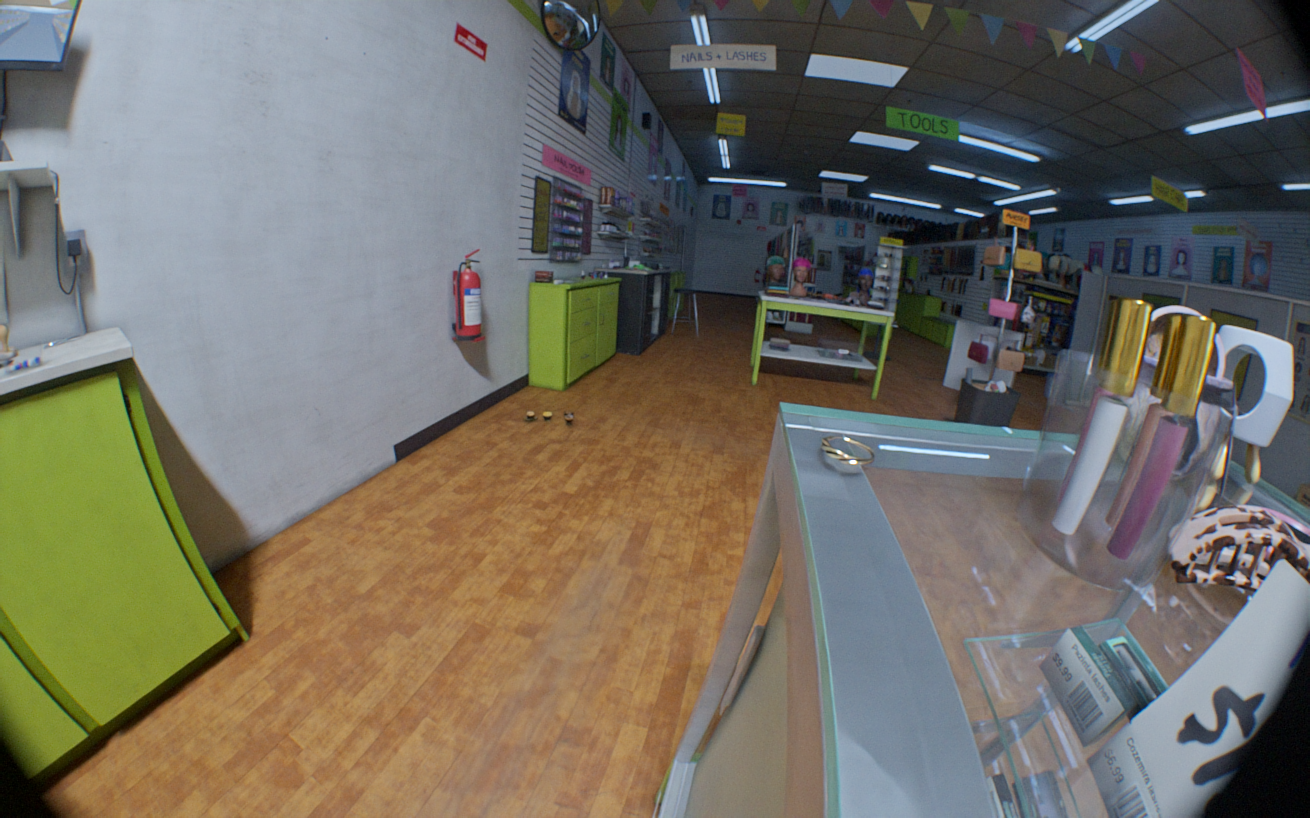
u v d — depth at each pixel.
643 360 3.941
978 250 5.331
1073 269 3.705
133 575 0.339
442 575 1.085
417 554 1.155
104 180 0.397
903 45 2.673
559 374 2.904
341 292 1.331
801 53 3.399
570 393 2.892
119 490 0.352
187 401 0.743
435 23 1.422
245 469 0.945
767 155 7.694
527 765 0.543
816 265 11.261
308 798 0.308
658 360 3.974
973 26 1.956
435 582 1.049
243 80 0.717
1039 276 3.980
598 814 0.447
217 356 0.845
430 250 1.807
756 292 12.010
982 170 5.252
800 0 2.085
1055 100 2.323
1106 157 2.707
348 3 0.961
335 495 1.346
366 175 1.337
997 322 4.332
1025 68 2.125
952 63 2.636
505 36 1.954
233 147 0.768
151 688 0.272
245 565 0.851
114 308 0.496
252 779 0.278
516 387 2.825
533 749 0.584
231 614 0.574
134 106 0.413
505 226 2.421
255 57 0.722
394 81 1.327
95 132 0.327
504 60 2.016
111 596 0.270
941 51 2.522
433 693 0.676
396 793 0.402
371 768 0.437
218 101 0.664
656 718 0.689
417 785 0.436
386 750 0.492
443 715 0.624
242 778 0.266
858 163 7.018
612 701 0.733
